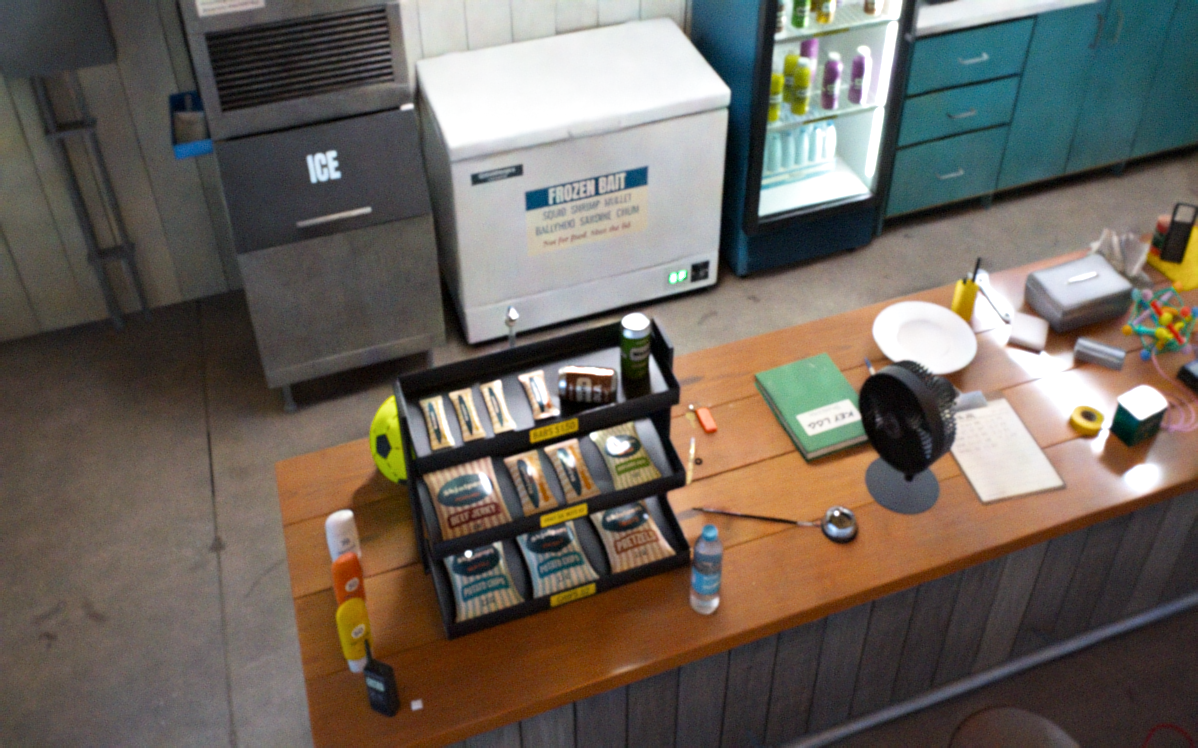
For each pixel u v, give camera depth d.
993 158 4.868
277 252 3.683
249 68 3.507
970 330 2.886
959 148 4.764
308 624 2.292
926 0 4.438
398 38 3.594
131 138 4.116
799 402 2.721
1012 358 2.883
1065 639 3.116
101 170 4.089
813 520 2.490
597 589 2.330
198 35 3.369
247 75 3.517
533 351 2.335
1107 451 2.639
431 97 4.031
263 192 3.595
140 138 4.128
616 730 2.763
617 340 2.391
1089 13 4.589
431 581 2.371
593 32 4.404
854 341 2.936
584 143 3.981
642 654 2.236
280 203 3.614
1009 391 2.793
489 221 4.026
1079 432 2.686
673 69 4.176
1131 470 2.594
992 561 2.940
